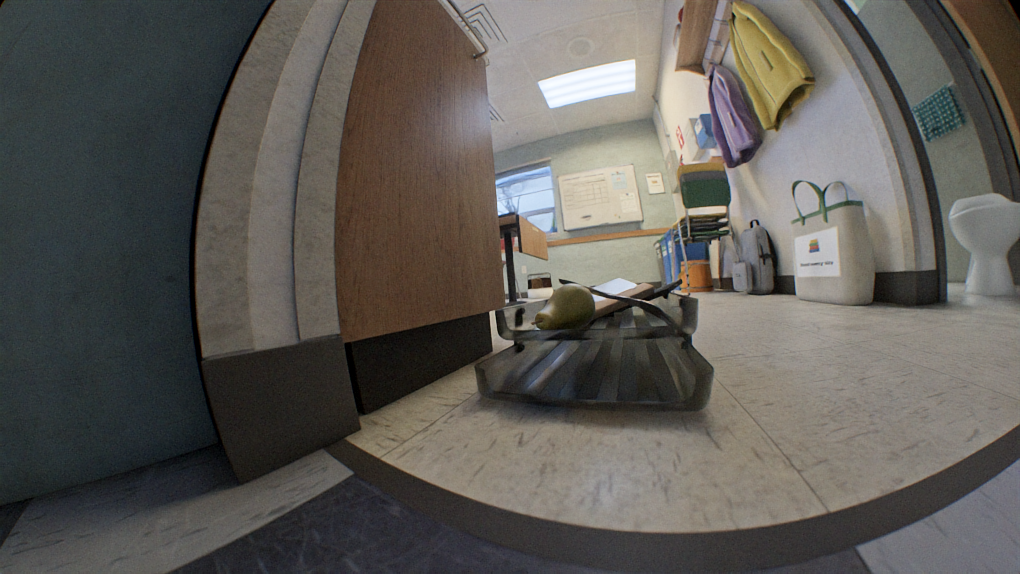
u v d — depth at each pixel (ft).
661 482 0.375
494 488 0.445
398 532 0.313
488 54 6.032
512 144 12.155
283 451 0.443
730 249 4.842
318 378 0.587
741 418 0.484
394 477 0.471
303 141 0.544
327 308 0.645
